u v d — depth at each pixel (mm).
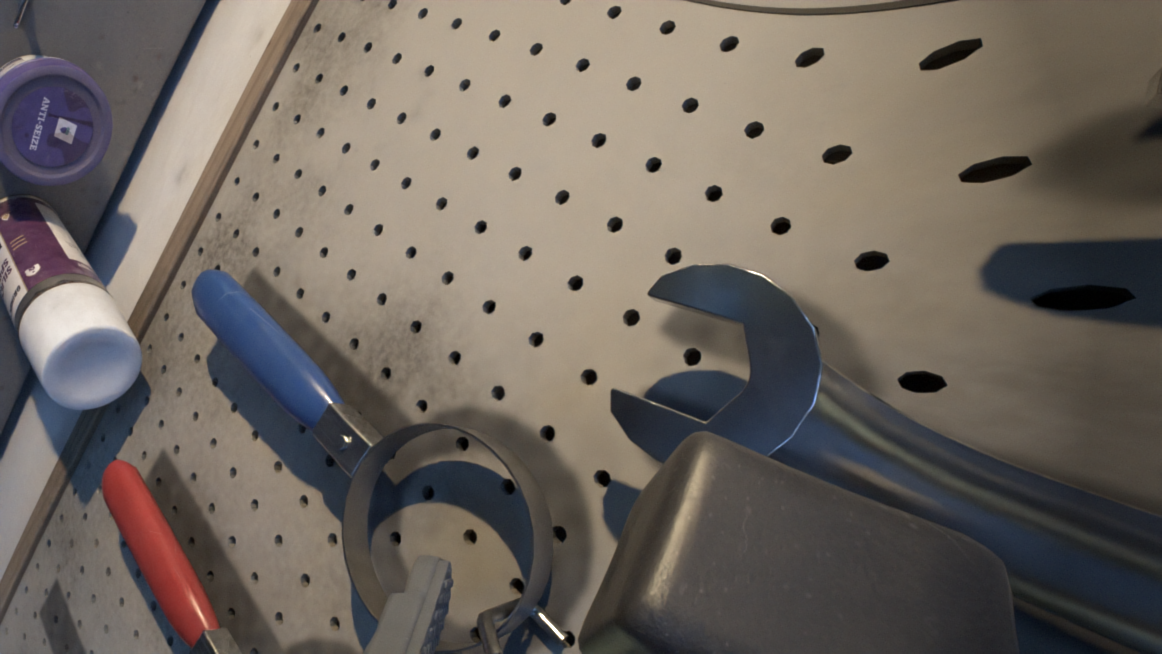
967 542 59
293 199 375
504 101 291
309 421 291
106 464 461
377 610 255
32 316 406
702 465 65
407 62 333
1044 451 163
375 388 306
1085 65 176
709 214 218
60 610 469
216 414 386
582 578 225
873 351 179
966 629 56
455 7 317
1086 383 163
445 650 228
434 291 293
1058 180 172
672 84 234
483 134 291
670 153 231
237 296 339
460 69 307
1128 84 173
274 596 325
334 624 300
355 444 270
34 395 627
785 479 63
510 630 225
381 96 341
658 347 222
